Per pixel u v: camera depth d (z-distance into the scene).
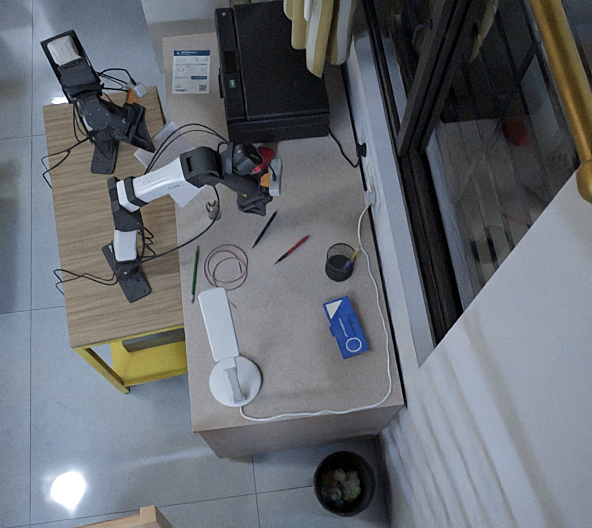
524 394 1.035
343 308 1.963
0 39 3.222
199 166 1.589
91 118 1.628
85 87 1.643
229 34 2.150
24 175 2.967
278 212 2.094
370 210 2.132
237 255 2.041
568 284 0.847
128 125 1.727
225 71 2.100
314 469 2.548
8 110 3.083
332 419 1.973
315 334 1.958
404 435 2.013
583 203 0.786
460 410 1.392
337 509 2.488
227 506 2.497
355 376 1.916
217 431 1.899
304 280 2.016
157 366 2.526
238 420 1.868
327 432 2.215
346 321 1.950
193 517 2.482
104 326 2.004
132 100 1.738
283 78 2.089
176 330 2.472
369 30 2.058
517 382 1.058
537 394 0.985
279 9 2.183
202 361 1.925
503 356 1.106
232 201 2.104
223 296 1.618
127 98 1.742
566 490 0.925
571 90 0.521
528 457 1.049
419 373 1.722
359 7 2.128
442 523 1.665
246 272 2.015
